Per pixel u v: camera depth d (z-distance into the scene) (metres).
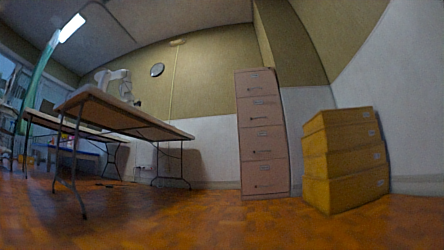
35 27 1.041
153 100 2.447
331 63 1.178
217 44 2.535
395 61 0.409
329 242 0.323
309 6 1.231
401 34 0.294
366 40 0.605
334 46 1.045
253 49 2.361
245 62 2.311
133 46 2.917
